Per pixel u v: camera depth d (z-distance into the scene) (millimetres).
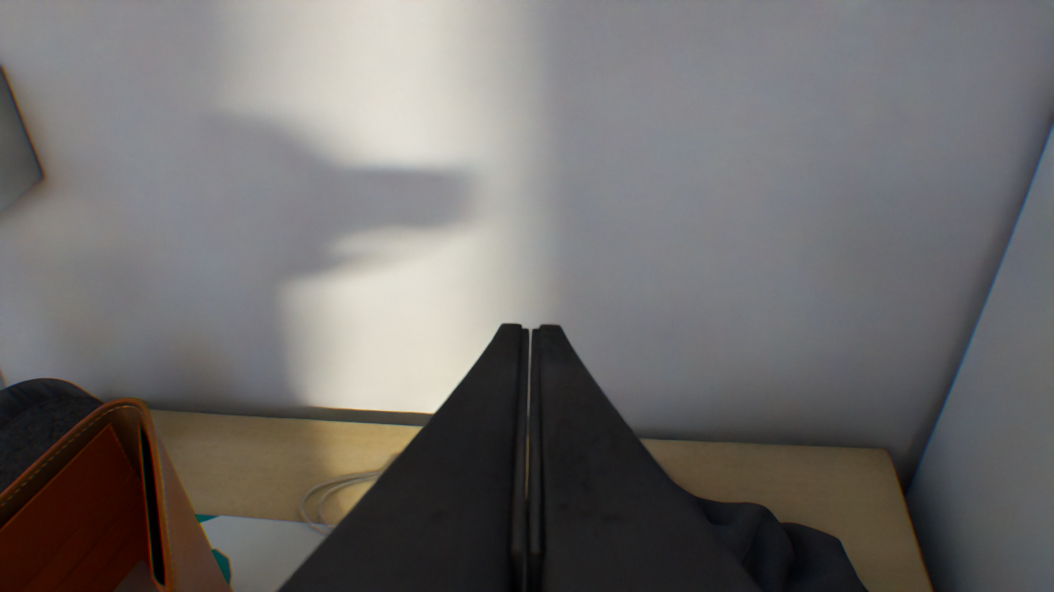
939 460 414
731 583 60
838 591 328
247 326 448
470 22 330
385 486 74
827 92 334
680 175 365
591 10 323
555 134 359
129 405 291
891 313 402
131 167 389
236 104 363
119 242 419
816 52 324
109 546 295
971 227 367
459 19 330
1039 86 322
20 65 359
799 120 343
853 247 380
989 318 365
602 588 59
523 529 70
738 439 467
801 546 368
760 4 314
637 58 333
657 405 456
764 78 333
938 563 406
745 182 364
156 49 349
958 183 353
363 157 375
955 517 390
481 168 373
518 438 87
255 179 387
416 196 385
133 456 305
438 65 343
